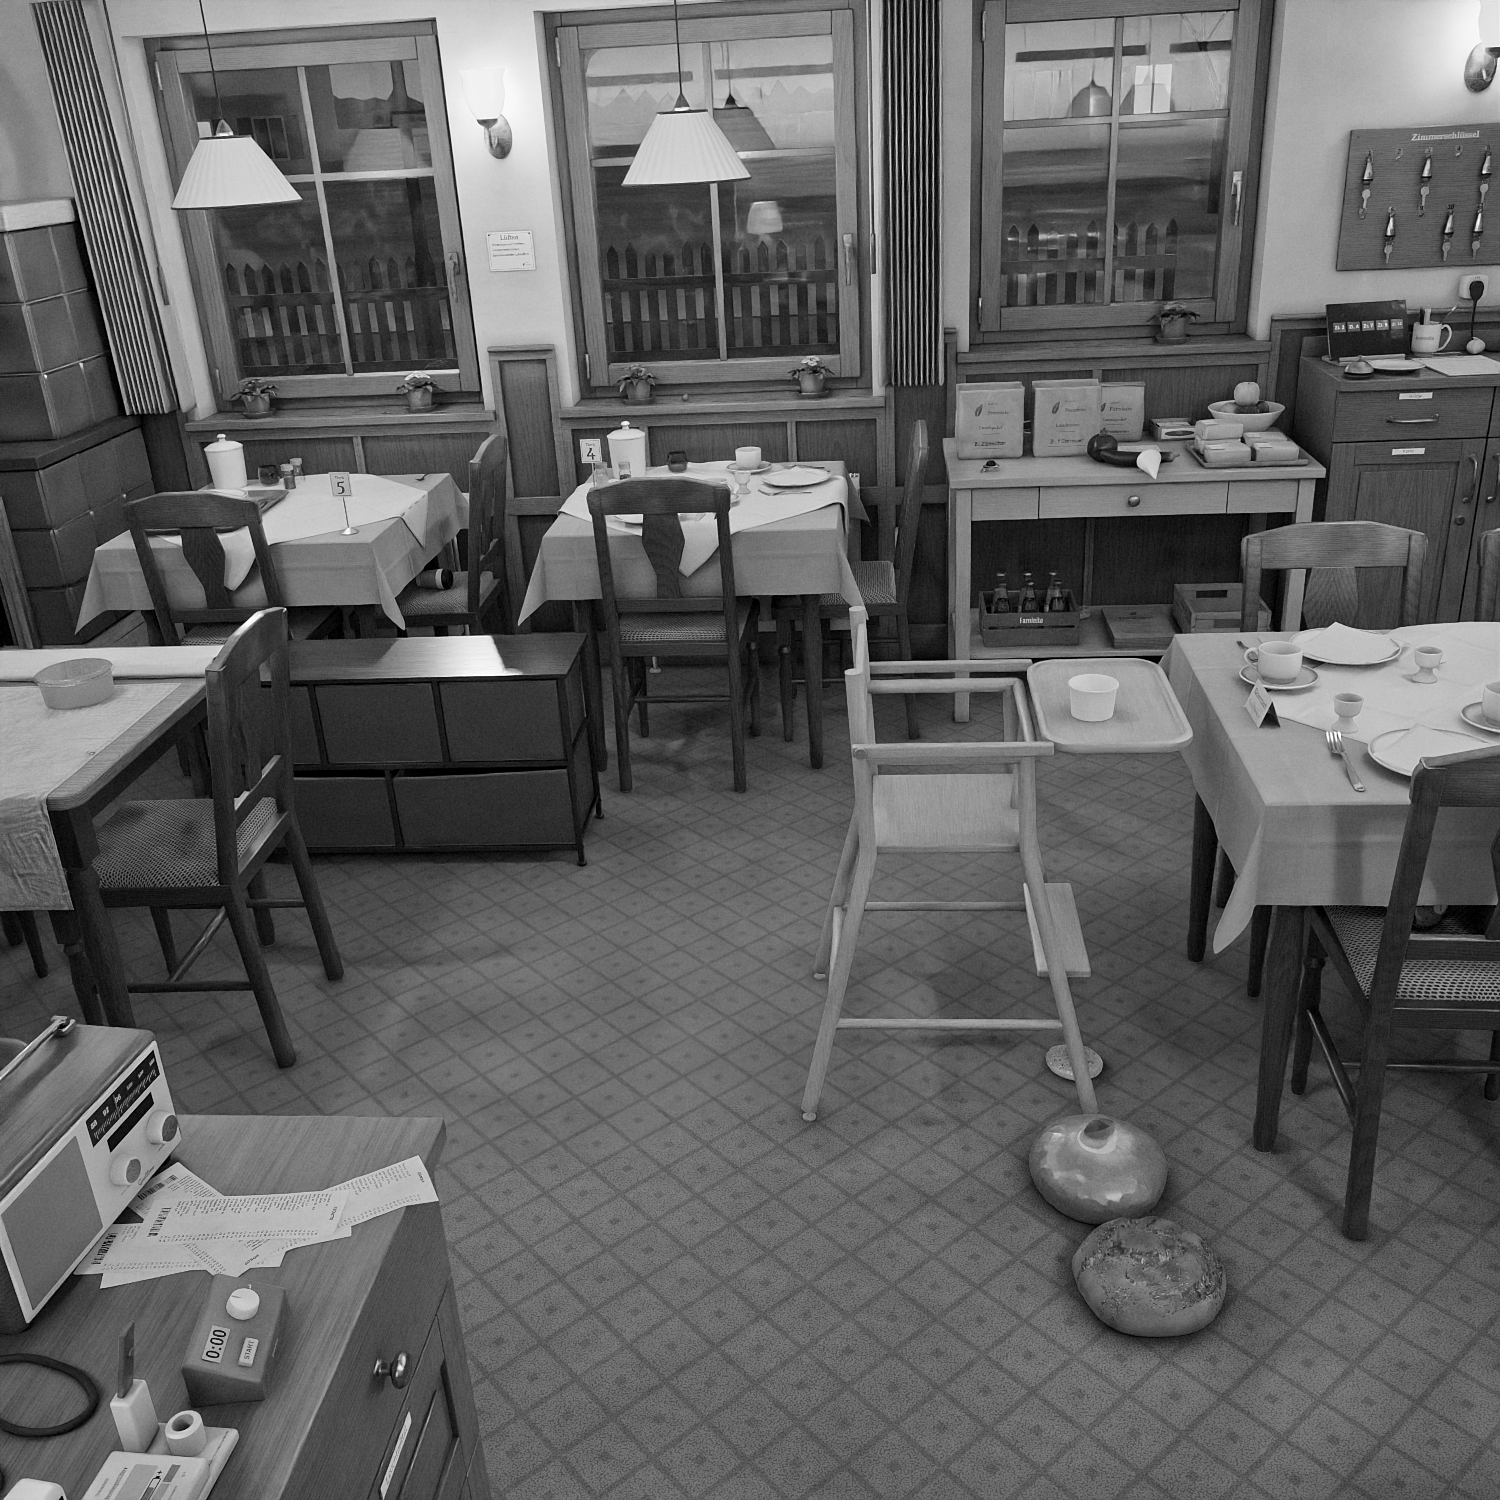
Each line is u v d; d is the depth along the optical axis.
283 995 3.339
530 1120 2.877
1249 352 4.592
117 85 4.494
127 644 4.875
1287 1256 2.443
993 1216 2.566
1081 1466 2.092
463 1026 3.188
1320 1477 2.056
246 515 3.956
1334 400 4.237
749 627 4.222
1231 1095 2.837
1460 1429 2.116
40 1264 1.270
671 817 4.077
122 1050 1.400
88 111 4.481
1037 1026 2.734
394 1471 1.416
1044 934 2.675
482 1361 2.325
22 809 2.597
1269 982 2.533
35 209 4.405
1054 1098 2.857
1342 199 4.408
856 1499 2.061
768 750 4.465
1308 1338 2.283
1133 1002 3.142
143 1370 1.229
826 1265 2.478
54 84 4.459
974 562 4.963
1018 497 4.287
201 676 3.114
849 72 4.480
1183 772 4.173
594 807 4.002
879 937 3.438
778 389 4.920
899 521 4.559
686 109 3.953
